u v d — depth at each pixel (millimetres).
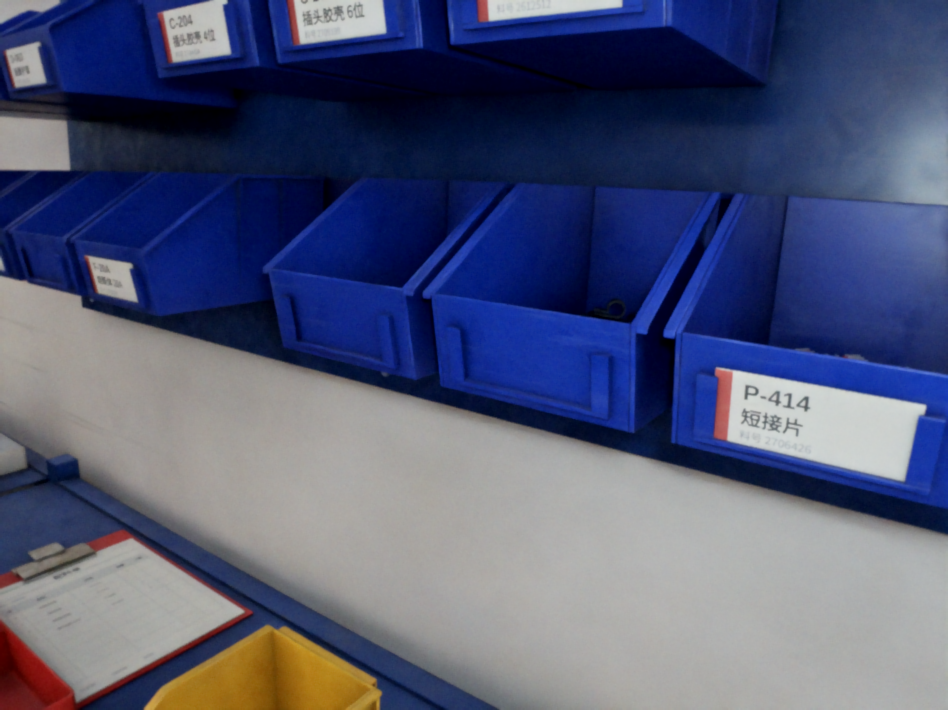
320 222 520
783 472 522
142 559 932
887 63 435
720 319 379
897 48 430
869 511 491
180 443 1060
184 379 1020
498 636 751
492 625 753
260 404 922
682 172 526
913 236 433
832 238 462
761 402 312
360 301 446
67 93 658
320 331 482
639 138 540
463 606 773
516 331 382
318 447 868
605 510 645
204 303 643
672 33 328
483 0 359
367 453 818
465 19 367
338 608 905
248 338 875
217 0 473
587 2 329
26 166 1208
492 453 710
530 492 691
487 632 759
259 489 959
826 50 454
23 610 805
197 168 875
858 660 533
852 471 298
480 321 394
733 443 327
